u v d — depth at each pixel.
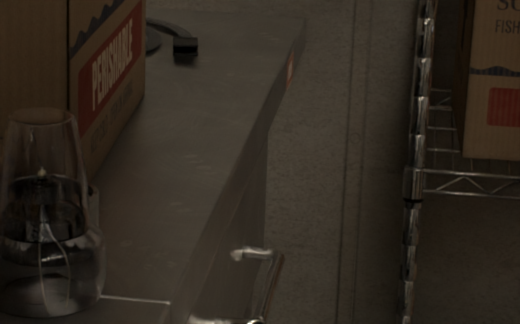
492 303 2.326
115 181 1.070
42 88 0.957
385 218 2.306
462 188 2.273
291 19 1.698
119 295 0.857
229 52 1.512
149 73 1.406
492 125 1.824
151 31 1.577
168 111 1.270
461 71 1.922
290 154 2.295
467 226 2.291
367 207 2.305
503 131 1.825
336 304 2.364
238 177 1.143
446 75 2.221
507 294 2.317
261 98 1.328
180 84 1.368
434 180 2.275
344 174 2.293
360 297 2.354
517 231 2.282
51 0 0.938
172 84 1.367
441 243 2.306
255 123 1.247
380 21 2.209
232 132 1.213
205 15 1.701
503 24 1.782
